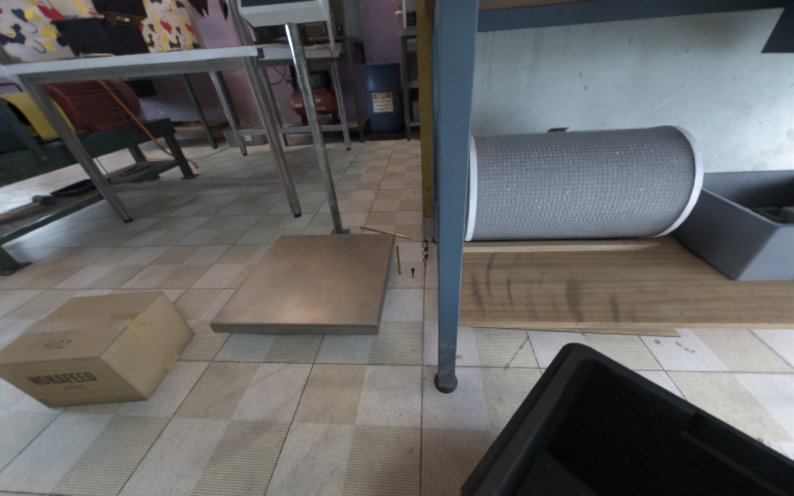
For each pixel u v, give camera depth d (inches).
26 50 48.55
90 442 25.44
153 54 43.88
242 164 95.36
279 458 23.50
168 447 24.71
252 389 28.67
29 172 51.72
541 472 20.70
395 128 110.94
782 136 37.78
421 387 27.76
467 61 12.19
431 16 32.92
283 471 22.73
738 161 39.92
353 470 22.50
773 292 23.89
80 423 26.90
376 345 32.13
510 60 34.86
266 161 96.58
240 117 130.80
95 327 26.86
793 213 28.85
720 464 12.64
